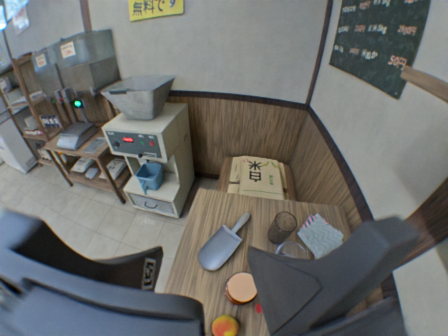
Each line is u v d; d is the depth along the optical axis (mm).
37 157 1686
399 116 324
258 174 1074
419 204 239
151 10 815
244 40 900
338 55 649
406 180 291
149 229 1291
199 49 979
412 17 197
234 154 1515
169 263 1092
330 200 687
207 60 1023
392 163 349
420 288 166
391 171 350
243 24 835
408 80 141
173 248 1185
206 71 1076
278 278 73
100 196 1501
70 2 728
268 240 482
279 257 83
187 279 387
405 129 303
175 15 839
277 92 1086
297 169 1229
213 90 1161
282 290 68
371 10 349
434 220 187
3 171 1604
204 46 962
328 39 750
